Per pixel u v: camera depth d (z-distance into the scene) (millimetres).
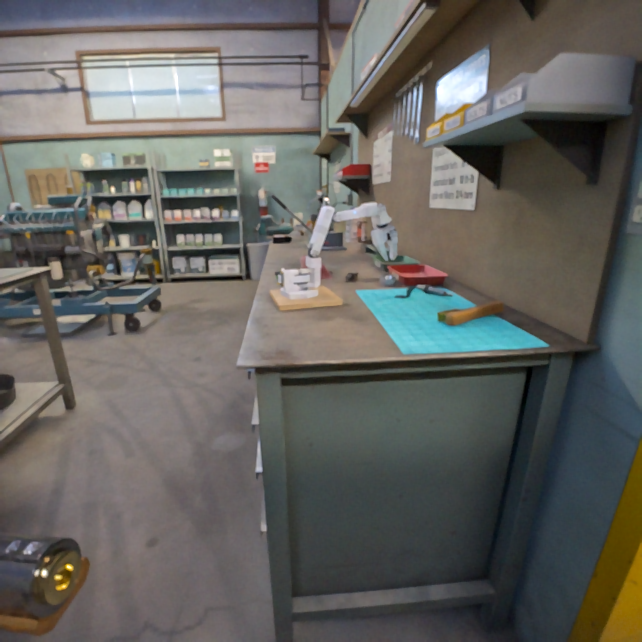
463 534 925
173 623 1036
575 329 732
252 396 2297
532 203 847
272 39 5073
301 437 803
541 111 572
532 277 860
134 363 2804
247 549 1271
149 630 1016
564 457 796
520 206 892
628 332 632
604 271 662
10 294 3956
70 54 4970
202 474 1638
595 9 635
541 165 810
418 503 882
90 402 2255
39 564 804
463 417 814
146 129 5322
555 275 783
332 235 2126
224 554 1254
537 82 564
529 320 849
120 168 5064
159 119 5290
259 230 2712
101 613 1060
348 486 853
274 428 731
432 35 1234
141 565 1214
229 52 5090
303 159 5579
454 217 1248
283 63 4897
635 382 621
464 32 1109
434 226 1419
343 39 5125
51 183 5438
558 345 702
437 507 891
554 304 790
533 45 807
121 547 1281
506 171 942
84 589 1131
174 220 5578
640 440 612
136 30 4917
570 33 698
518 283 914
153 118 5339
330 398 778
